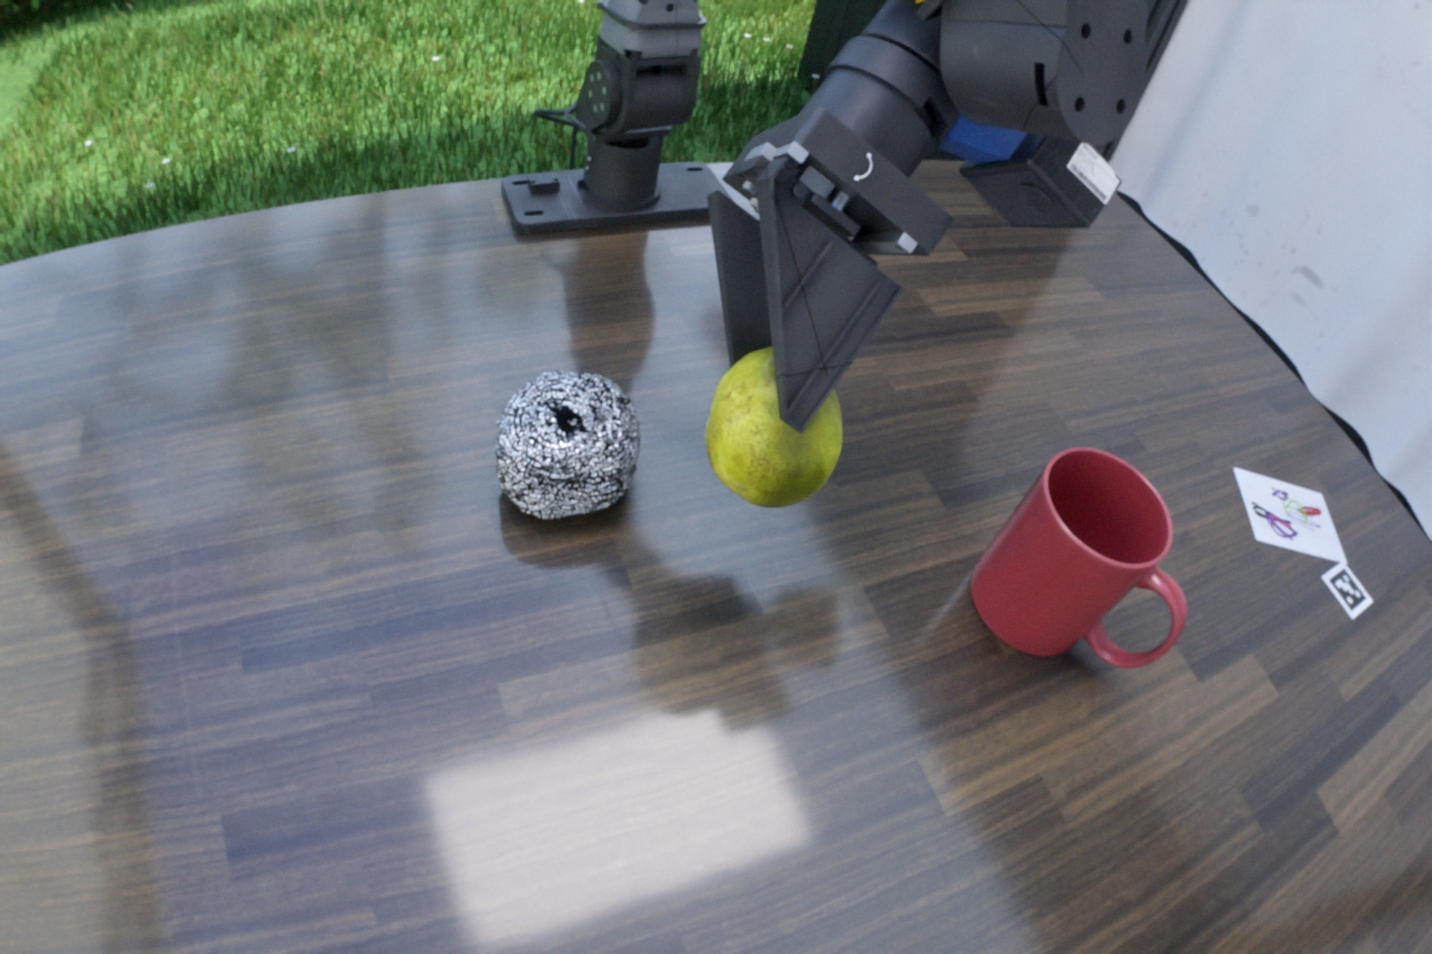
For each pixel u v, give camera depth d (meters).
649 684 0.408
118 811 0.301
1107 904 0.369
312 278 0.548
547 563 0.441
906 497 0.522
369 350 0.514
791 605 0.454
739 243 0.383
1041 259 0.755
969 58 0.290
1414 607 0.558
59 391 0.438
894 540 0.497
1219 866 0.390
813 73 2.517
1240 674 0.480
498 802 0.353
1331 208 0.673
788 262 0.315
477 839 0.340
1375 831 0.416
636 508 0.476
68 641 0.344
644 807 0.366
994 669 0.451
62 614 0.351
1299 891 0.384
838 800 0.386
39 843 0.277
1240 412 0.669
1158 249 0.836
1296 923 0.370
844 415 0.558
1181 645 0.487
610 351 0.554
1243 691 0.472
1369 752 0.456
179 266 0.531
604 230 0.643
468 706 0.380
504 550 0.440
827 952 0.336
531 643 0.409
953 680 0.442
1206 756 0.436
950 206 0.782
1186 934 0.362
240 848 0.309
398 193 0.630
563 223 0.628
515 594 0.425
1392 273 0.617
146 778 0.315
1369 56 0.577
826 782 0.391
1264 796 0.423
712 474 0.503
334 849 0.321
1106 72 0.273
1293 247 0.722
